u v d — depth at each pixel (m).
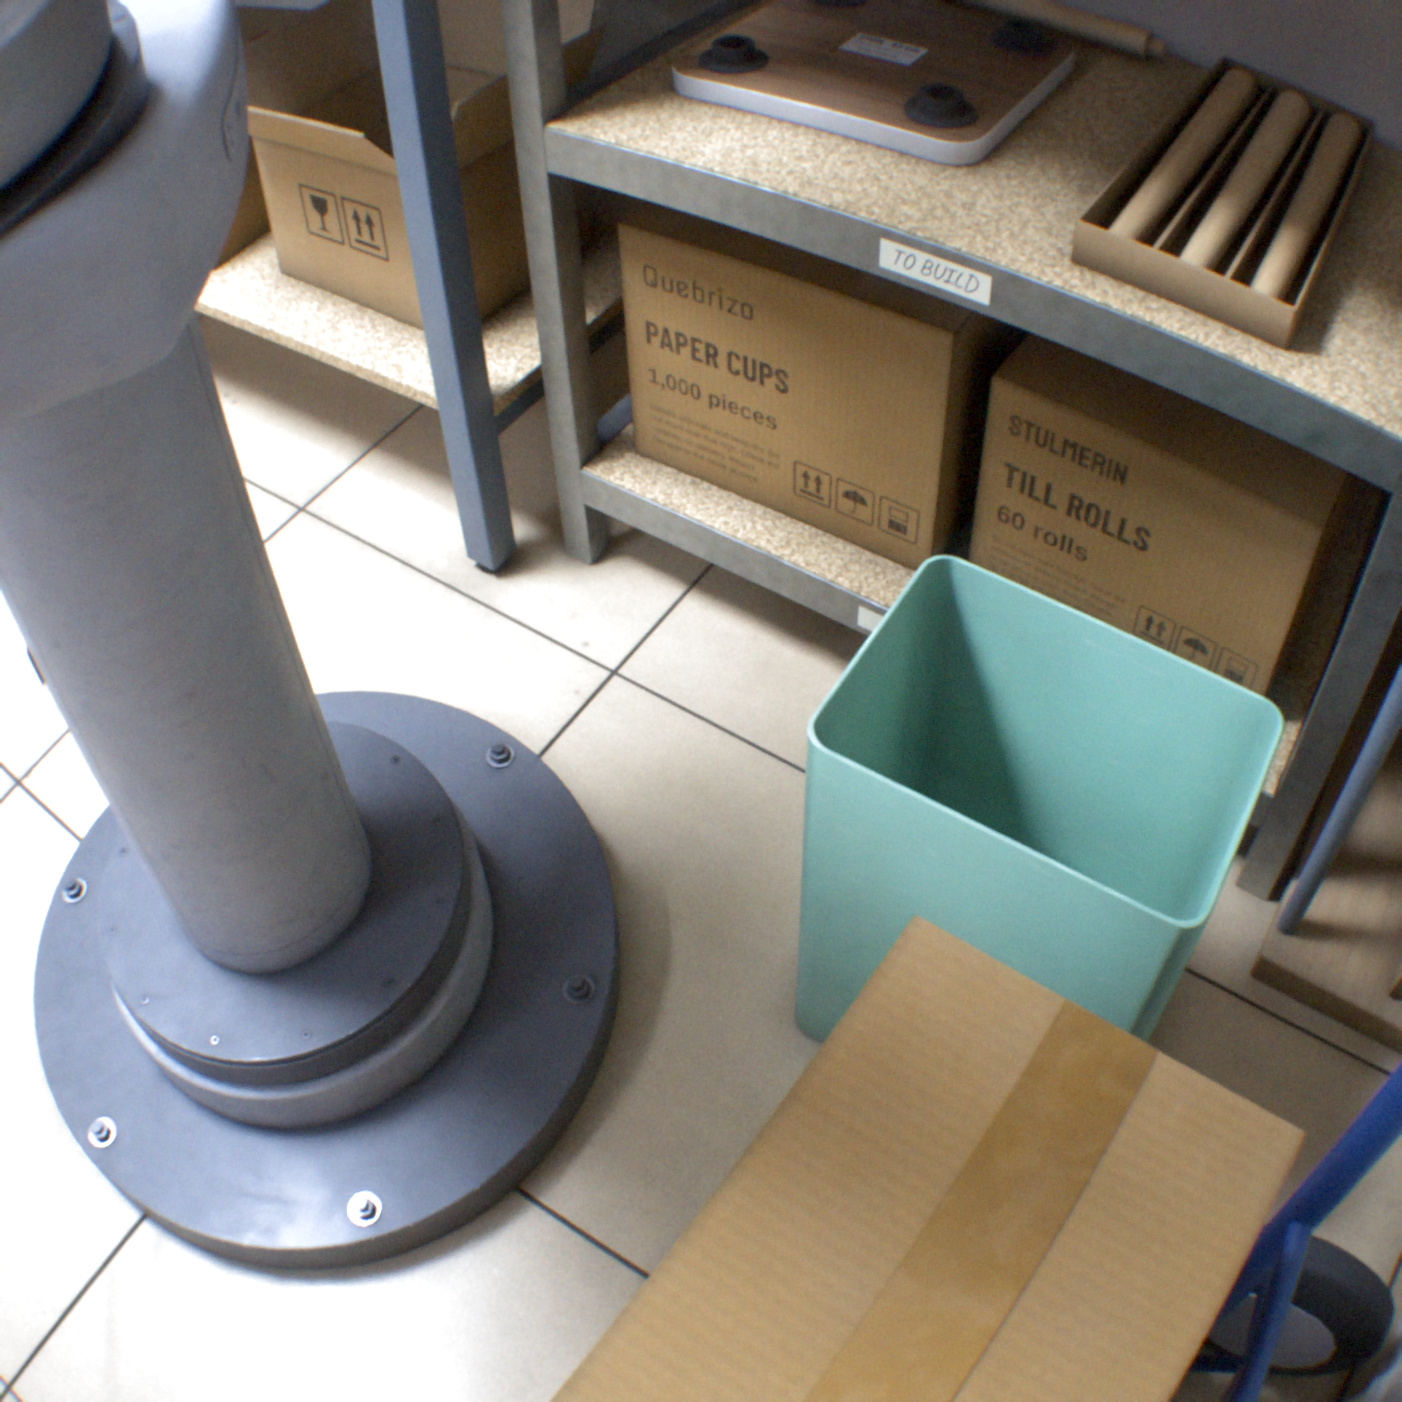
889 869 0.858
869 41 1.110
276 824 0.875
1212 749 0.887
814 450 1.205
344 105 1.426
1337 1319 0.742
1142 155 0.963
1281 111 1.025
